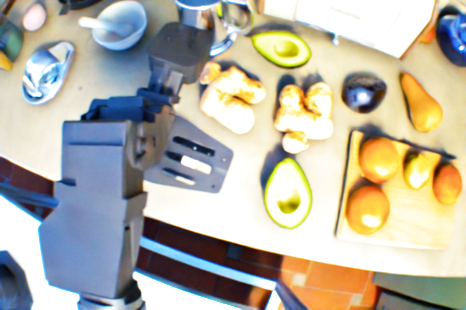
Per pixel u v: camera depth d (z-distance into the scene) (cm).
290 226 40.8
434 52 51.5
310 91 45.9
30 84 47.4
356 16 43.2
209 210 45.3
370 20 42.7
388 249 43.0
